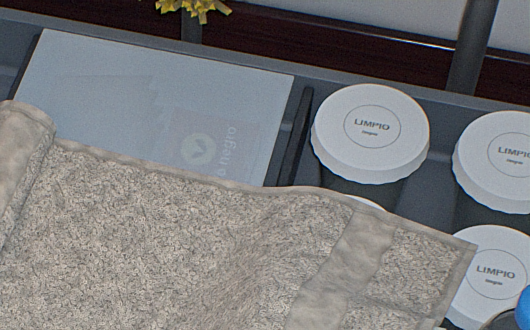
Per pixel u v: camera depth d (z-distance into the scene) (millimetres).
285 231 918
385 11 1175
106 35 1076
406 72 1208
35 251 962
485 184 944
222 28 1228
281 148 1086
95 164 983
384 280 897
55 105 1061
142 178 975
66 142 995
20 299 947
